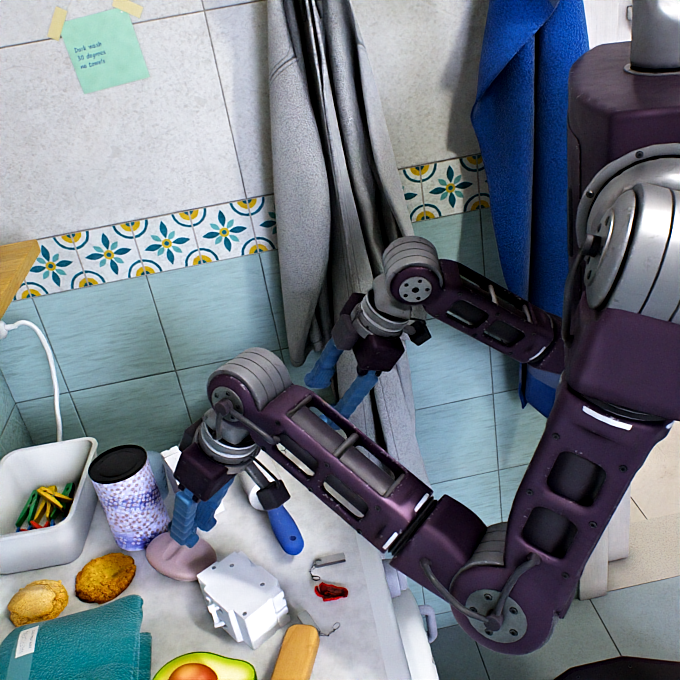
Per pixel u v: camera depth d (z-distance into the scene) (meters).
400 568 0.700
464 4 1.185
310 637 0.797
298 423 0.727
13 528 1.076
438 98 1.247
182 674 0.743
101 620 0.843
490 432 1.582
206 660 0.775
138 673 0.806
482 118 1.220
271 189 1.281
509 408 1.560
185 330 1.381
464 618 0.672
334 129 1.106
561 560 0.609
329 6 1.081
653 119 0.558
